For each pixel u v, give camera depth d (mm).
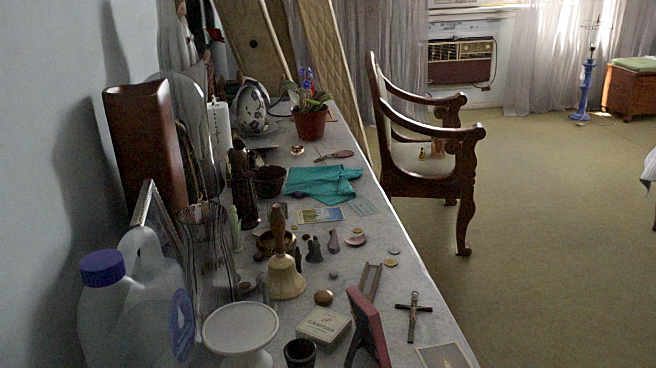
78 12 801
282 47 2896
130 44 1105
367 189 1222
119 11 1040
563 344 1847
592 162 3366
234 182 1033
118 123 814
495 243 2490
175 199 883
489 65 4327
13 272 538
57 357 623
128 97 797
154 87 873
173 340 644
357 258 949
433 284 868
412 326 759
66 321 658
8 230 535
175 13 1057
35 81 629
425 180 2270
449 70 4297
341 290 861
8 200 541
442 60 4257
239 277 878
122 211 941
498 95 4548
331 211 1123
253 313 698
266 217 1109
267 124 1659
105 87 905
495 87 4512
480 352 1824
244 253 978
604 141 3713
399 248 976
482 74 4352
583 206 2808
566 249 2419
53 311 624
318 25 2676
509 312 2018
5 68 559
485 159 3475
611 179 3115
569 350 1819
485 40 4236
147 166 846
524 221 2678
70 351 662
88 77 821
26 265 567
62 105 706
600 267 2276
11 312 527
